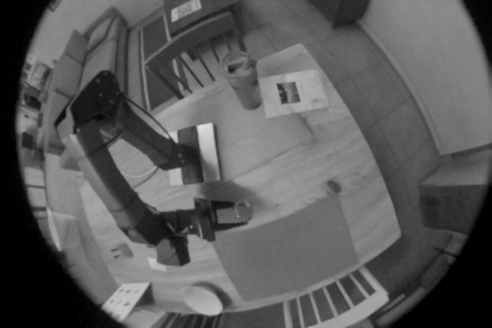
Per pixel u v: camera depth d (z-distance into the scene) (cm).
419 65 97.9
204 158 52.7
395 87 126.4
